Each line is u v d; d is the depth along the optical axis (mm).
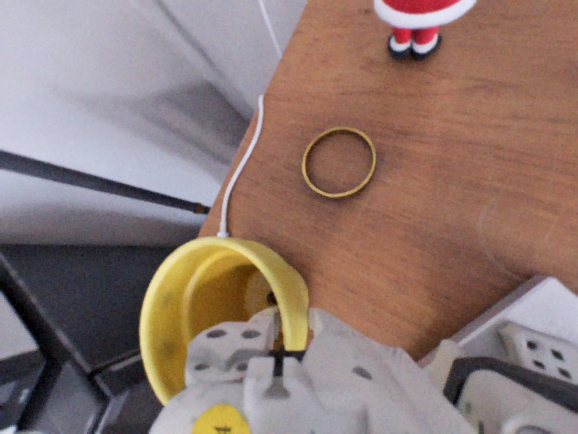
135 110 639
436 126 191
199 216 1016
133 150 676
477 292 164
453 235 174
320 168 220
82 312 397
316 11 251
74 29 483
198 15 477
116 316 422
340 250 201
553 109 166
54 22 457
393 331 177
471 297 164
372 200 199
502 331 139
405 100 203
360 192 203
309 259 209
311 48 246
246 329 67
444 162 184
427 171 187
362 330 185
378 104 211
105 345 356
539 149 165
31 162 282
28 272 429
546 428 59
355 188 198
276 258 138
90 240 673
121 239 753
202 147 883
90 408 282
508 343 134
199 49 610
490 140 176
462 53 193
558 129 163
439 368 118
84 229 648
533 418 60
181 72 705
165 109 708
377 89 213
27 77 455
